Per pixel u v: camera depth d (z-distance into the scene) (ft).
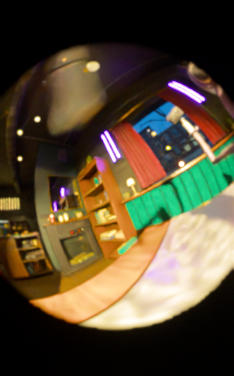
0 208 5.356
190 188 2.608
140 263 0.509
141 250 0.729
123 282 0.334
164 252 0.460
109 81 3.710
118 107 5.256
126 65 2.194
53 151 7.383
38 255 3.167
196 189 2.447
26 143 5.394
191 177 2.604
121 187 5.140
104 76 3.141
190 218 0.716
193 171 2.512
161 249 0.521
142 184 4.081
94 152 6.803
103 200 5.982
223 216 0.280
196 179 2.437
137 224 4.067
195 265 0.171
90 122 7.415
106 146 5.897
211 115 1.464
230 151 0.258
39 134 5.644
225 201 0.377
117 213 4.128
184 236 0.498
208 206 0.617
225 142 1.245
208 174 2.068
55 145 7.853
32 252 3.151
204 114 1.604
